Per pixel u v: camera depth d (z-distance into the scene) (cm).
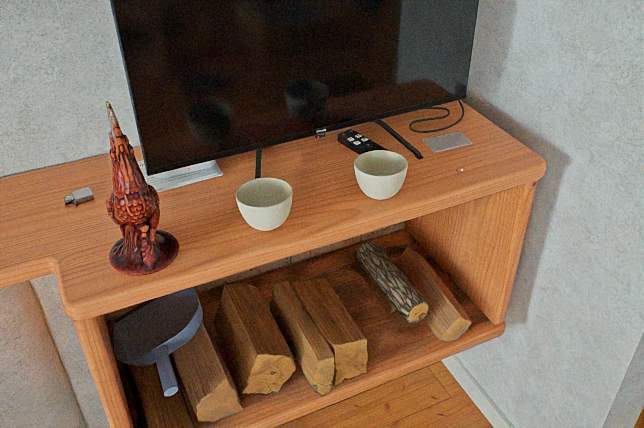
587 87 126.8
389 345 154.8
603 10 118.3
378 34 123.9
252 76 117.2
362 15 120.0
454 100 142.1
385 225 119.4
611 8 116.5
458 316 150.5
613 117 122.8
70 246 111.3
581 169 134.2
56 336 158.4
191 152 120.5
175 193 123.9
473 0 129.1
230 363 146.8
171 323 147.3
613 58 119.1
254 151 136.2
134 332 149.6
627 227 126.9
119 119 134.1
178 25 106.0
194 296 150.3
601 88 123.6
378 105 133.6
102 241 112.3
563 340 155.0
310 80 123.0
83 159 134.7
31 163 131.2
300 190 124.2
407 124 144.9
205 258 108.2
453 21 129.9
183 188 125.3
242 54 113.9
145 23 103.5
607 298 137.3
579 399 155.3
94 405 177.2
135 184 95.8
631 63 115.7
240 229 114.5
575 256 143.1
